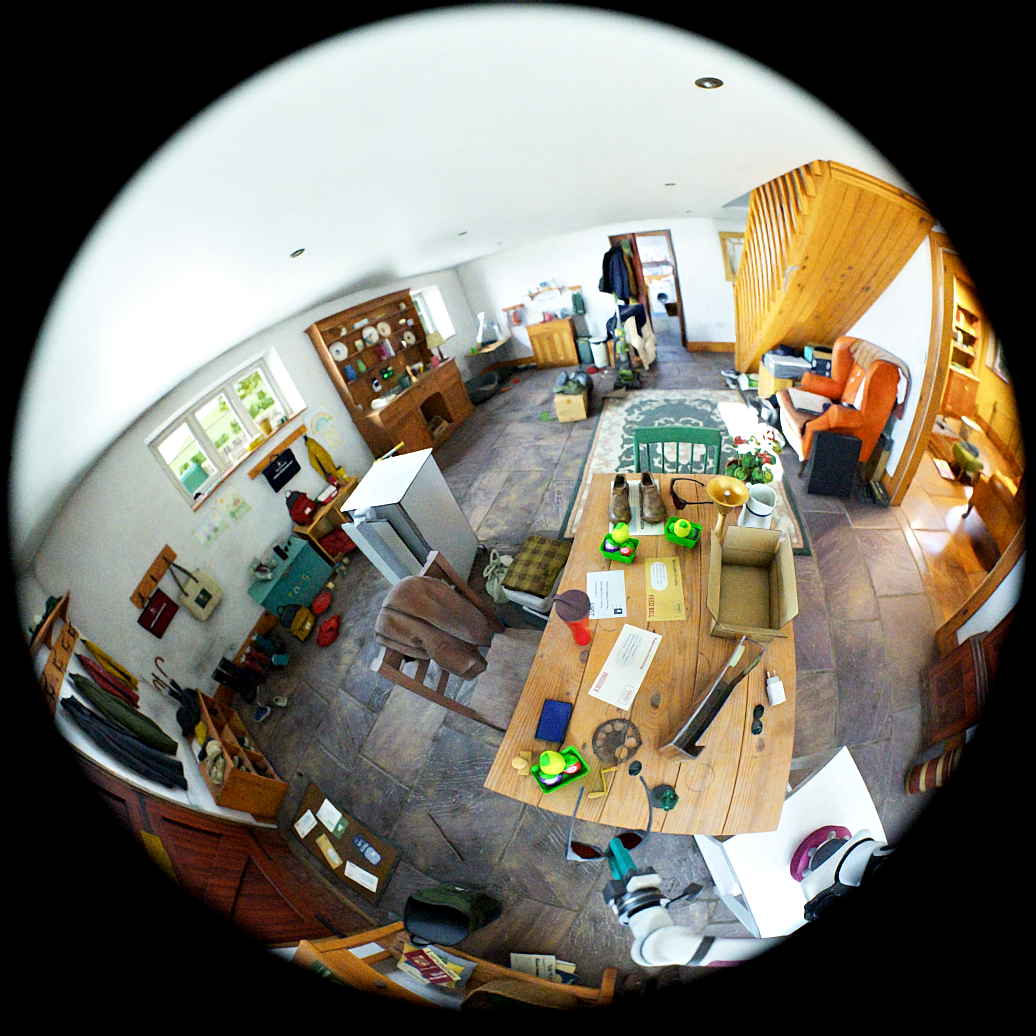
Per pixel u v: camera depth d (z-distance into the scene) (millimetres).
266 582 1980
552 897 545
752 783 353
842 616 983
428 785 1086
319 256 1130
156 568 1220
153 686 900
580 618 640
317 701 1565
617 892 161
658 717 569
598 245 3428
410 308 3434
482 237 2480
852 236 502
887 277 551
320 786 1082
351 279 2059
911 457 887
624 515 1016
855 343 1165
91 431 458
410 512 1467
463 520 1985
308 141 238
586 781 504
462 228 1866
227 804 623
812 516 1488
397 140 414
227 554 1861
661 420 2801
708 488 765
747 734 447
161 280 312
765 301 1724
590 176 1119
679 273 3307
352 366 2924
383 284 3101
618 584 881
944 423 1136
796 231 809
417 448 3418
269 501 2254
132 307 270
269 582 1965
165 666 1132
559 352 4620
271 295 1243
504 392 4607
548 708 661
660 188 1356
